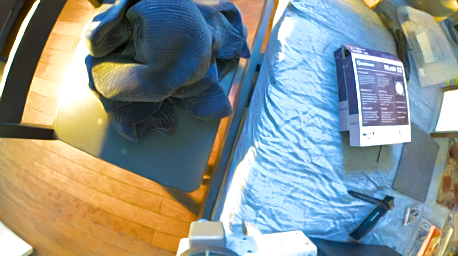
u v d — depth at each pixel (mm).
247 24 937
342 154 390
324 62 389
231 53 437
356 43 395
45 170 878
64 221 882
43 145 878
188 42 306
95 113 451
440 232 404
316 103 387
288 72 388
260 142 391
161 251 911
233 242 195
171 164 461
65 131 446
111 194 900
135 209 906
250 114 538
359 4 397
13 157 863
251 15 938
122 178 903
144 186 909
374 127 326
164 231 912
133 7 254
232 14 446
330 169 389
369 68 326
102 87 344
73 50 889
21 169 866
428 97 410
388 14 404
